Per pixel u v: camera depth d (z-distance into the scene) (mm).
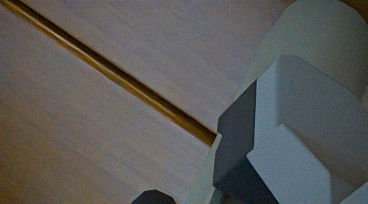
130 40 183
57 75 200
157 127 199
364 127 119
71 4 183
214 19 170
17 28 195
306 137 104
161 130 199
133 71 189
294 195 90
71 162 221
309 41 145
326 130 113
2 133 225
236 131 116
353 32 151
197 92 186
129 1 176
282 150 100
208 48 176
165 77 187
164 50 181
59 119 211
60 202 236
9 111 217
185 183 209
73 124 210
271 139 105
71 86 201
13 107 215
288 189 92
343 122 117
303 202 88
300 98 114
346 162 105
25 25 193
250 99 118
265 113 111
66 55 194
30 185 236
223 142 118
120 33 183
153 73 187
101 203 229
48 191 235
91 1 180
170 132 198
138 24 179
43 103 209
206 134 196
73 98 204
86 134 211
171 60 183
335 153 107
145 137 203
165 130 198
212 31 173
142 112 197
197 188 126
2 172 238
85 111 205
